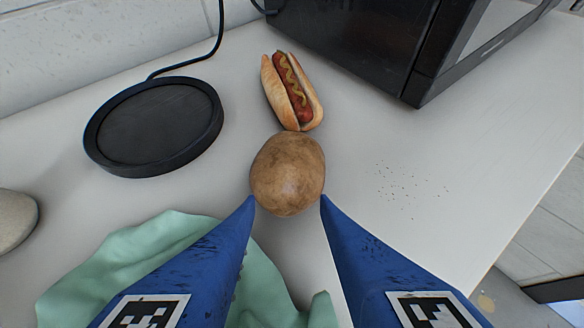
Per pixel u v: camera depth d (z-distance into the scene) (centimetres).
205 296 6.6
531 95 33.9
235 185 27.5
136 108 34.2
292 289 20.9
